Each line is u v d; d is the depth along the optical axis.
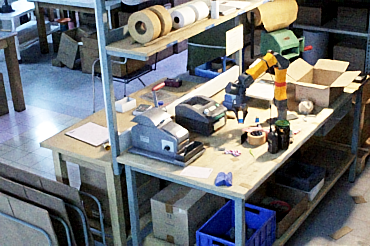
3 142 5.545
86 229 3.407
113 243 3.739
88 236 3.437
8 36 5.834
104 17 2.955
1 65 7.686
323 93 3.764
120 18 7.224
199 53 6.806
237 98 3.396
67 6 7.498
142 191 3.880
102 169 3.526
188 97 3.784
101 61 3.071
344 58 6.505
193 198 3.487
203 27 3.255
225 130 3.532
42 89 6.805
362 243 3.905
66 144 3.623
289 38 4.310
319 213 4.254
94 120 3.941
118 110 4.065
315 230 4.064
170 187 3.613
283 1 4.327
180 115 3.521
